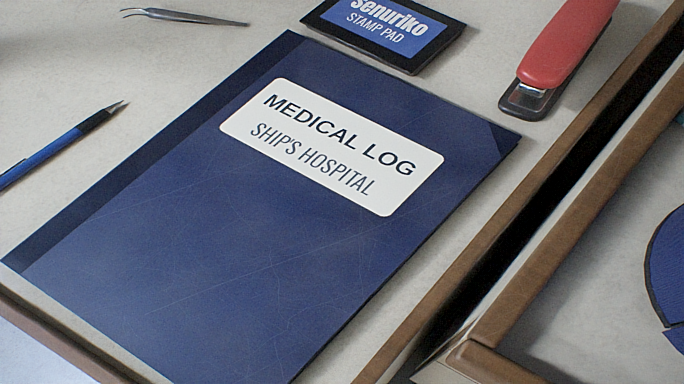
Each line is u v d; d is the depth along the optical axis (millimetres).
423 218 430
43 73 527
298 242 426
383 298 420
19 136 497
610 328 261
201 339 397
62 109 508
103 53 534
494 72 505
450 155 453
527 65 438
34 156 477
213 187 449
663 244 259
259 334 397
